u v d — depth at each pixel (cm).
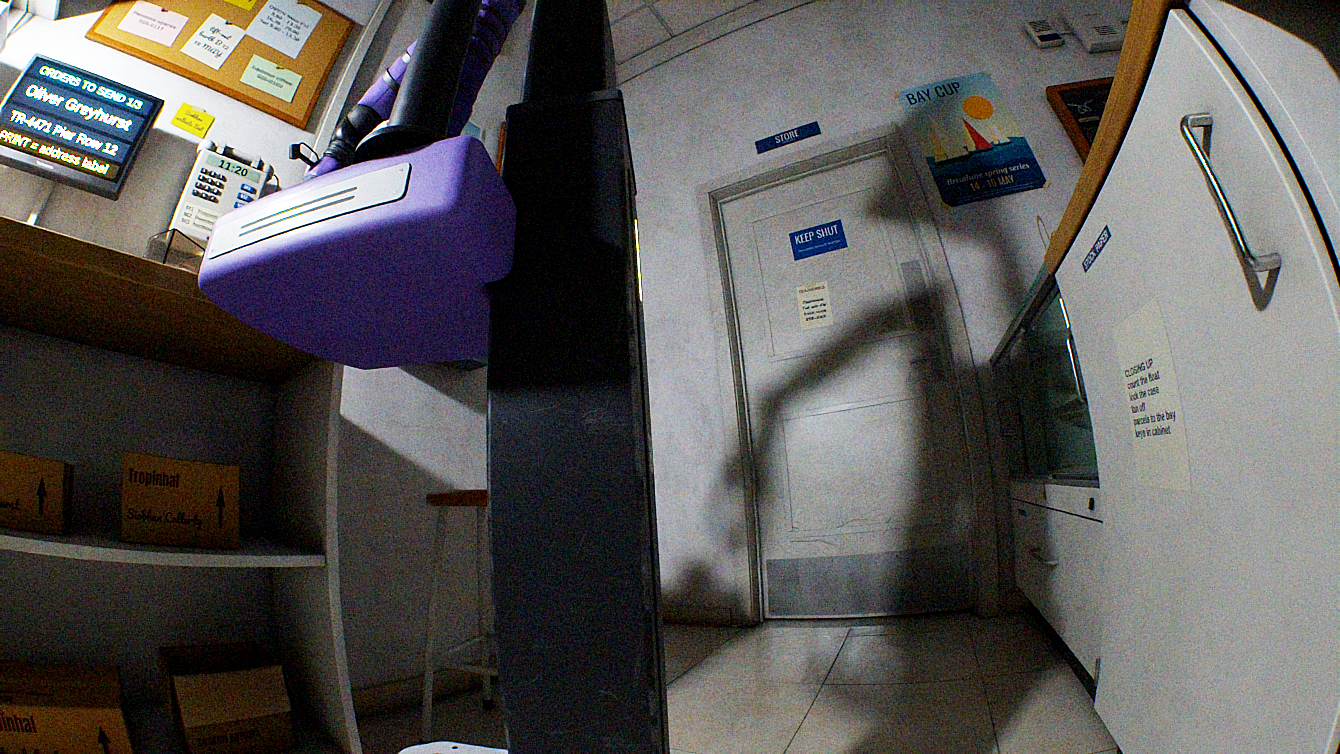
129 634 49.2
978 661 96.6
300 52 99.0
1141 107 21.8
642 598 29.8
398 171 27.9
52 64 30.7
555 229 37.0
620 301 34.9
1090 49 117.4
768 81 218.5
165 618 57.4
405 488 121.4
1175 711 19.6
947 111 163.0
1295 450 10.3
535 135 39.8
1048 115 135.4
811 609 176.2
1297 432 10.1
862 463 177.2
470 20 36.0
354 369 114.1
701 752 82.2
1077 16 116.4
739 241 225.6
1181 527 26.4
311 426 73.2
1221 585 17.8
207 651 55.4
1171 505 28.9
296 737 57.0
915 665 107.2
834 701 97.4
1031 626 106.3
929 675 98.1
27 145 31.2
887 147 185.5
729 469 196.2
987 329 147.8
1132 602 36.0
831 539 178.2
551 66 44.2
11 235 21.6
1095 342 47.7
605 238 36.3
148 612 54.5
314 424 72.3
